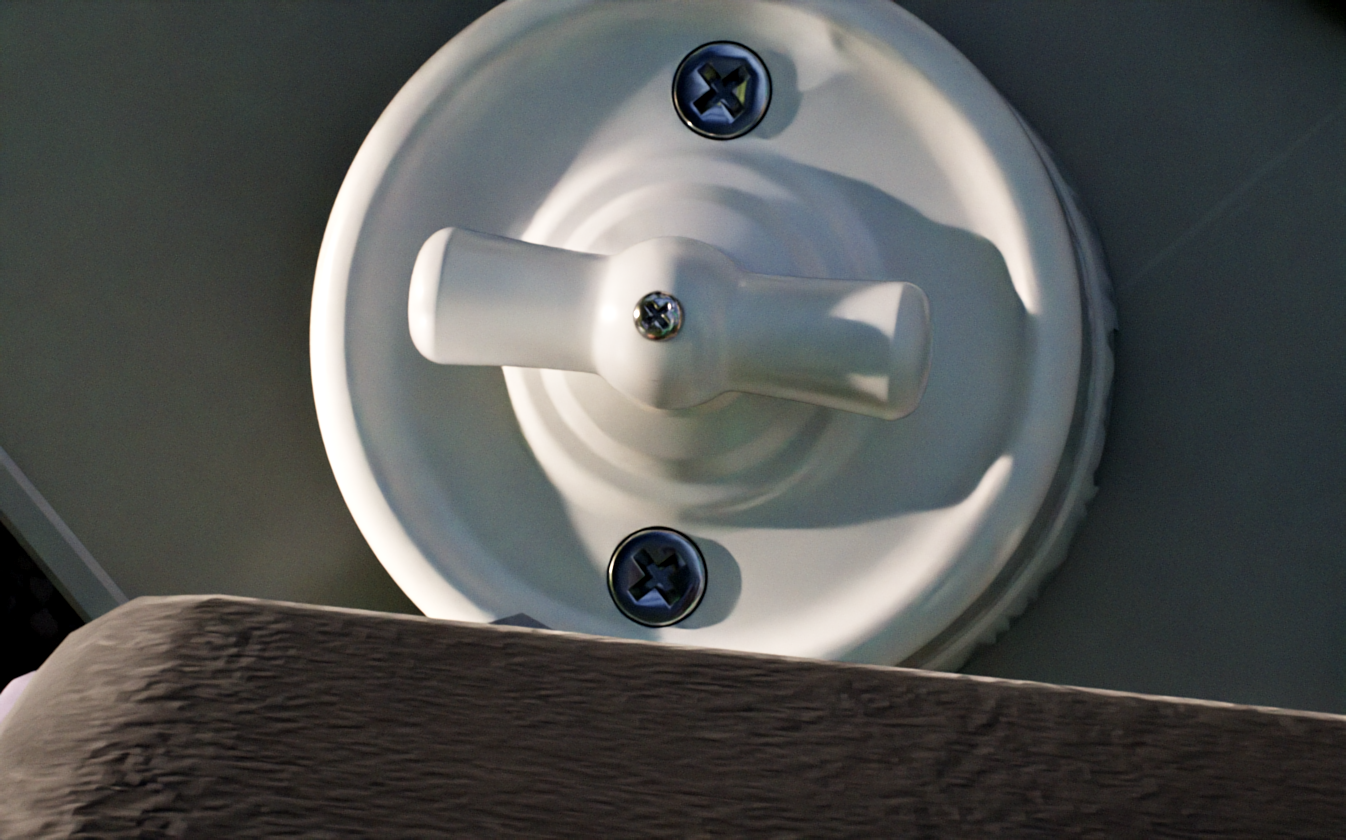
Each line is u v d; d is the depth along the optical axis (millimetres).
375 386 322
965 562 312
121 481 367
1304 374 352
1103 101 356
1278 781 64
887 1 317
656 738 62
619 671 66
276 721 61
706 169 318
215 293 367
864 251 317
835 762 62
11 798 56
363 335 322
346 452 320
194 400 367
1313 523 351
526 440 320
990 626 342
